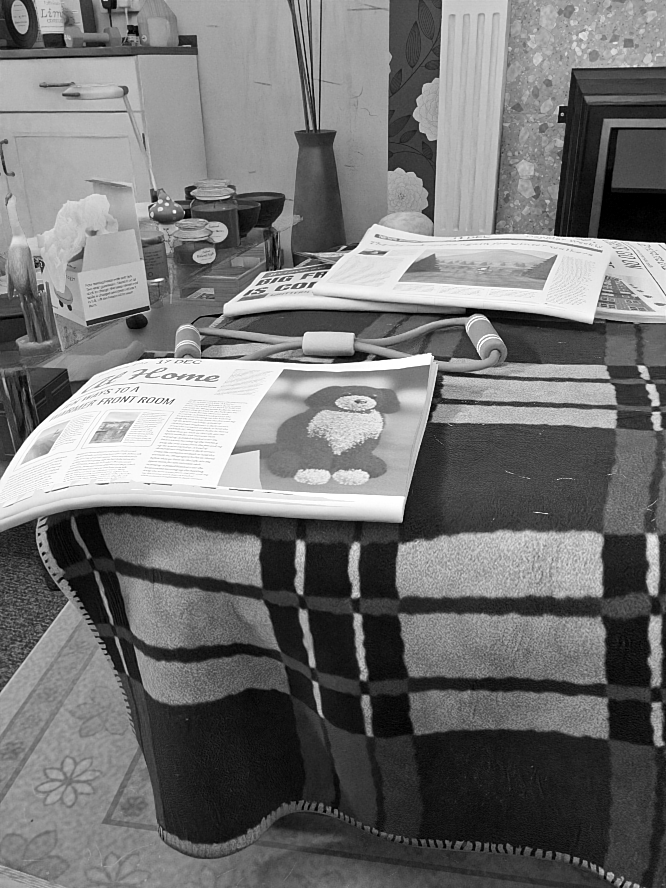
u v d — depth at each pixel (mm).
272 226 1878
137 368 725
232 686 623
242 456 569
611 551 492
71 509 574
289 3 2121
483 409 654
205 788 638
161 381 682
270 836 811
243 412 619
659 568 481
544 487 540
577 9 1800
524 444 592
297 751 662
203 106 2514
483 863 780
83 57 2155
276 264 1923
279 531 549
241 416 613
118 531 596
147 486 553
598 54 1827
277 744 661
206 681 613
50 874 778
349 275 931
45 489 583
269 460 563
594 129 1766
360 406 629
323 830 817
